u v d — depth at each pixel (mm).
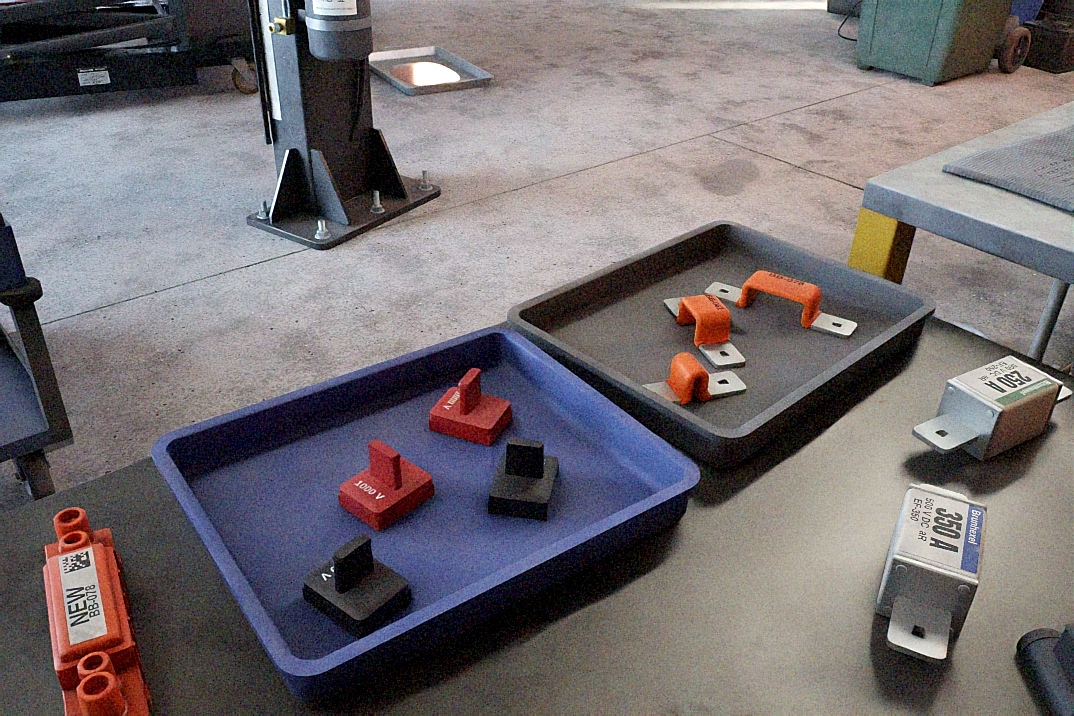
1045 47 4297
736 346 576
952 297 2374
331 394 489
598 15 5085
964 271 2505
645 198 2881
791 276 655
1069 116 814
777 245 655
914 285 2426
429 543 421
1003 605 404
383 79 3915
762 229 2704
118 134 3247
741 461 485
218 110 3503
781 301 627
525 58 4269
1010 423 483
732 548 430
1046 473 483
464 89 3823
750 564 421
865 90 3971
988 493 468
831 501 460
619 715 351
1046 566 425
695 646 380
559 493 453
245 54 3549
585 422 495
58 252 2455
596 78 4017
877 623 393
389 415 504
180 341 2092
